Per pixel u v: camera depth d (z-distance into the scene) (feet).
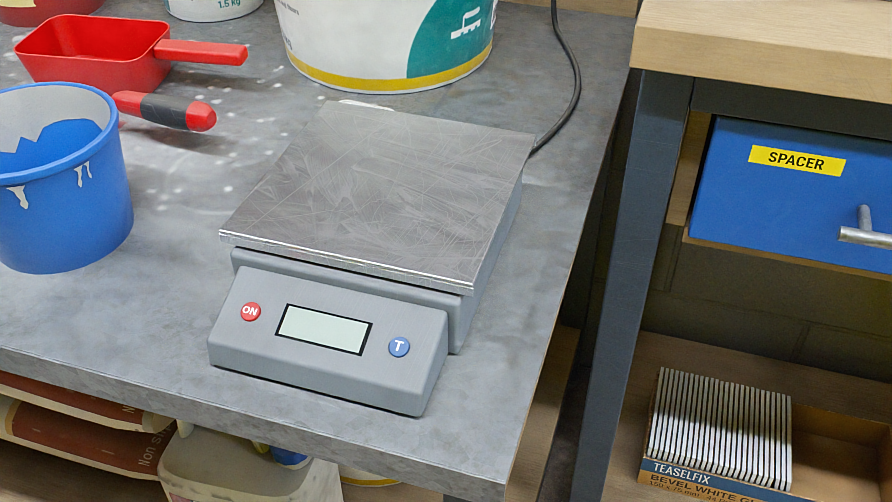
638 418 4.019
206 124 2.529
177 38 3.297
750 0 2.014
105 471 3.799
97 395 2.019
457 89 2.975
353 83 2.924
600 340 2.719
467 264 1.876
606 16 3.437
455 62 2.950
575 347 4.379
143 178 2.559
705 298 4.322
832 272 3.973
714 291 4.273
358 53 2.825
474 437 1.804
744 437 3.622
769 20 1.928
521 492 3.705
